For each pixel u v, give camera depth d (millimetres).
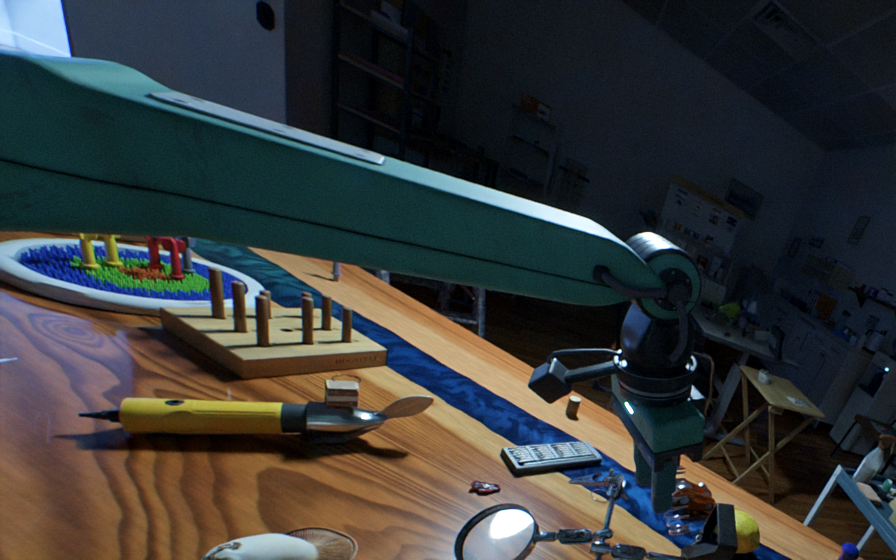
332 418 538
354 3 2525
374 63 2683
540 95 4796
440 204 195
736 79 5189
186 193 154
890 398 3740
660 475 379
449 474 600
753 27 3805
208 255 809
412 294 2771
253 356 585
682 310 287
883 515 1402
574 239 233
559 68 4733
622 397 368
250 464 482
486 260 216
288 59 2126
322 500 483
